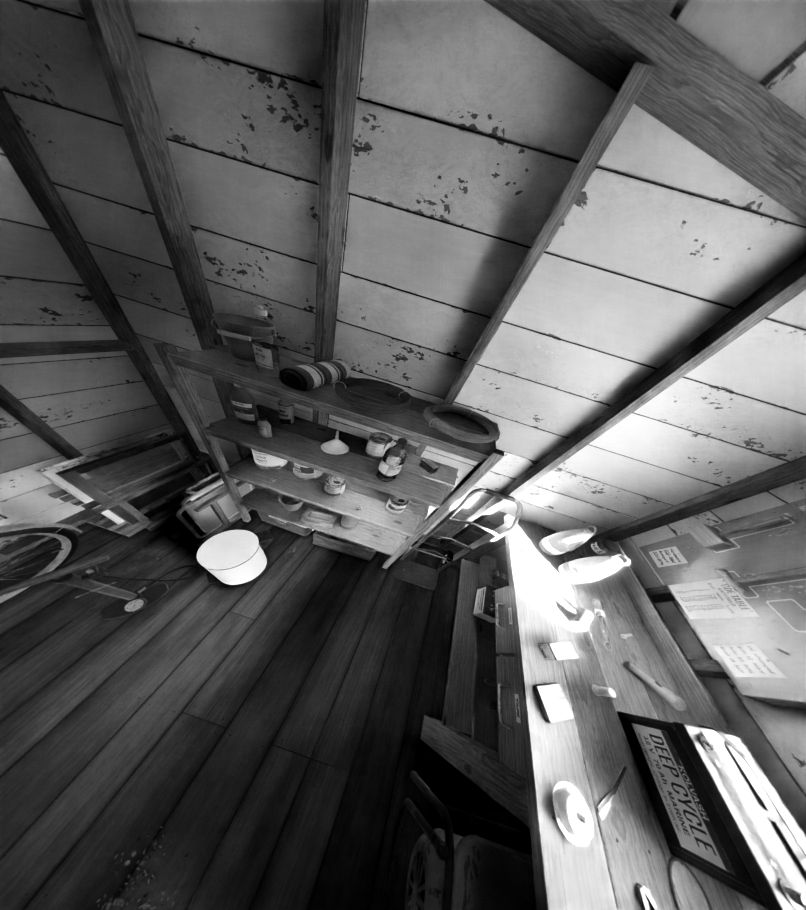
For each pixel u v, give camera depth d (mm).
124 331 1159
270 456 1220
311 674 1141
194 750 891
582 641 857
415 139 558
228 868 736
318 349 923
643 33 380
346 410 699
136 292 1031
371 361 989
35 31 583
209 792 831
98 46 526
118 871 694
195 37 531
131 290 1030
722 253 564
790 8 312
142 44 557
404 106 528
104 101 640
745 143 434
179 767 855
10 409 986
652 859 505
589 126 491
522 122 506
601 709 702
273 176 663
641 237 577
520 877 629
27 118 704
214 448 1073
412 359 939
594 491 1196
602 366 793
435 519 1021
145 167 656
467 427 833
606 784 579
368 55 495
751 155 446
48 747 823
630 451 990
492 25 442
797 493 856
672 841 521
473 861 635
